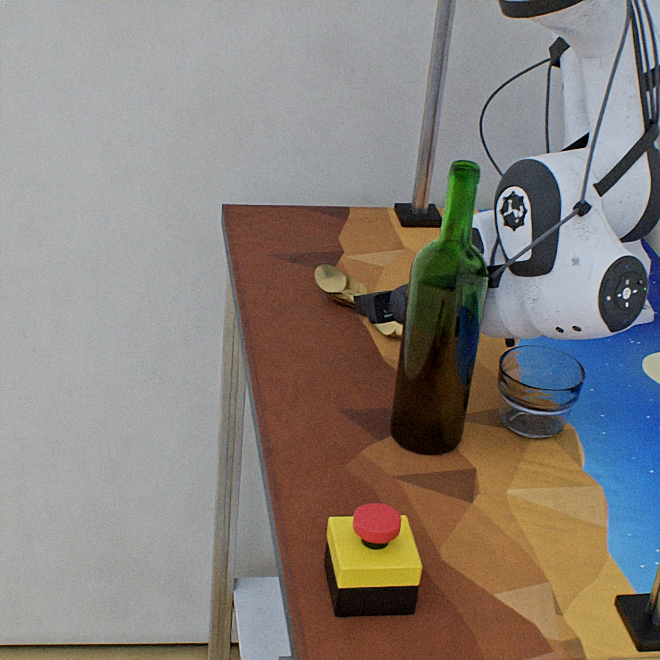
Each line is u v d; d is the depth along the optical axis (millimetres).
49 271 1828
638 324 1511
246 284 1515
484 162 1818
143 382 1943
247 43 1688
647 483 1212
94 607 2166
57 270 1829
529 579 1068
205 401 1974
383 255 1623
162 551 2119
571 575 1078
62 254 1816
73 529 2074
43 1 1628
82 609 2165
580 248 1103
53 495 2034
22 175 1748
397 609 1010
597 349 1446
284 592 1045
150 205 1793
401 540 1016
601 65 1160
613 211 1141
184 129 1741
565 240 1109
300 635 983
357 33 1699
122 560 2119
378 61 1722
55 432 1972
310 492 1153
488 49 1731
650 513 1169
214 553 1985
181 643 2249
